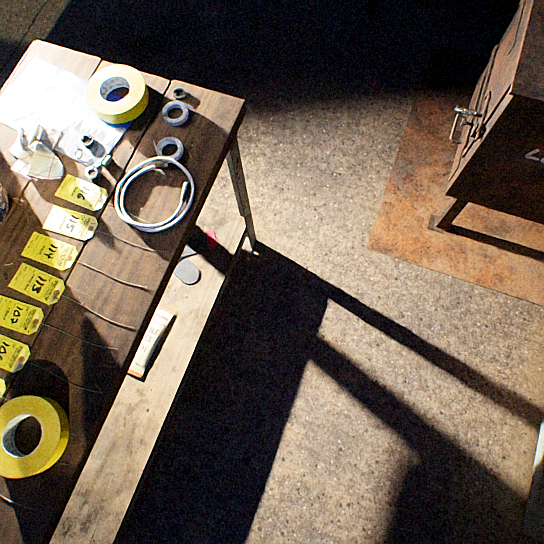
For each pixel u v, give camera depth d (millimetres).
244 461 1641
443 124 2049
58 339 956
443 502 1571
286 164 2023
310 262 1871
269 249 1898
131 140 1105
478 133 1330
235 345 1776
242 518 1583
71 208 1053
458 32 2213
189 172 1070
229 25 2290
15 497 862
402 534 1546
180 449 1664
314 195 1968
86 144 1096
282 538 1558
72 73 1176
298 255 1883
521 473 1589
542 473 1366
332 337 1769
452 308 1785
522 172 1372
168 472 1641
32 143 1093
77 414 906
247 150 2054
